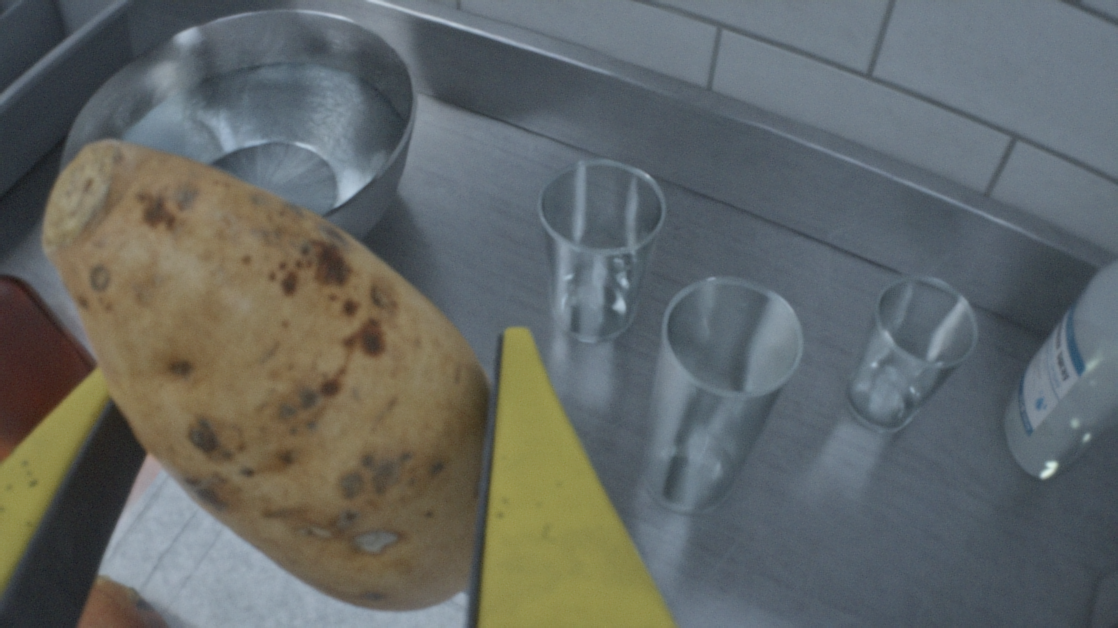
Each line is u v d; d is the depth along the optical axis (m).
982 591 0.439
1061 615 0.426
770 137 0.551
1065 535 0.457
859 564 0.452
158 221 0.100
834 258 0.586
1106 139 0.442
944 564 0.450
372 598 0.132
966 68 0.464
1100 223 0.484
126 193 0.100
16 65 0.703
